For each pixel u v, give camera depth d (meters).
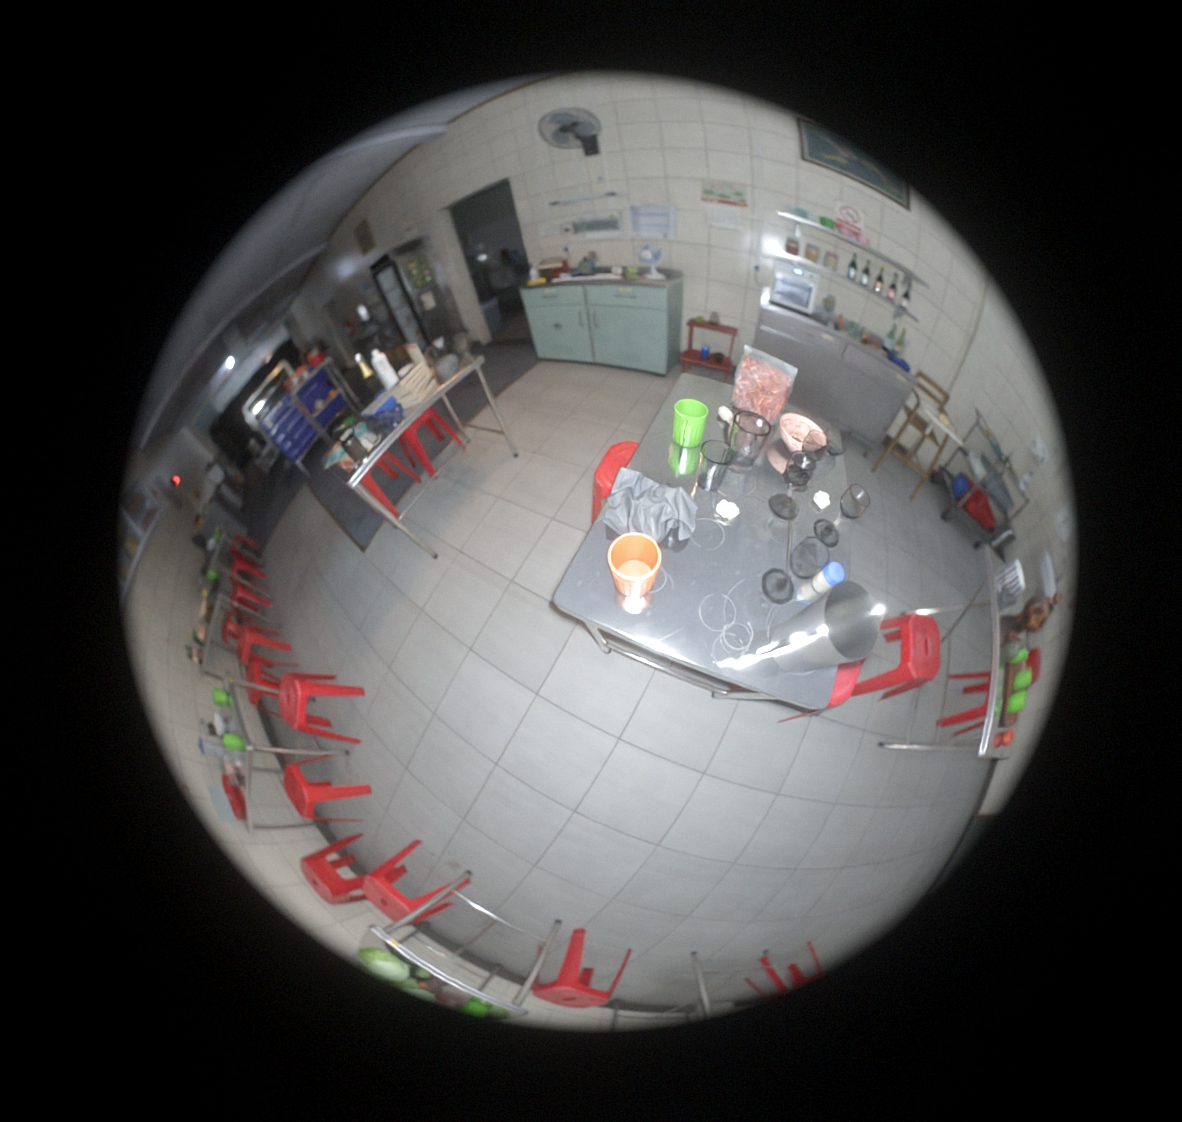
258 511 2.500
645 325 1.715
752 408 0.713
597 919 0.543
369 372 0.975
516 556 1.473
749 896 0.501
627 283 1.441
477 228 3.051
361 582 1.520
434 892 0.462
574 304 1.759
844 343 1.025
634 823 0.834
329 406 2.260
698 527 0.588
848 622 0.343
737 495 0.615
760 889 0.511
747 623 0.484
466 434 1.921
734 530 0.575
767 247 0.960
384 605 1.423
